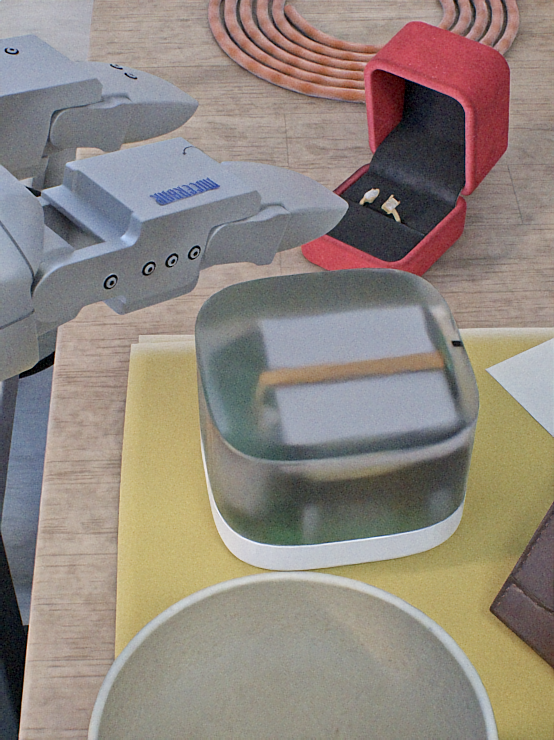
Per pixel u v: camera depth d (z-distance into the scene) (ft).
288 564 1.477
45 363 3.044
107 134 1.152
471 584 1.496
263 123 2.096
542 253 1.887
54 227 0.999
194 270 1.020
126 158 1.010
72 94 1.098
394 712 1.256
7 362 0.920
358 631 1.239
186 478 1.598
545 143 2.063
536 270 1.863
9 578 3.330
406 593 1.488
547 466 1.612
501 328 1.773
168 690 1.229
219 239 1.018
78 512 1.573
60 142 1.119
